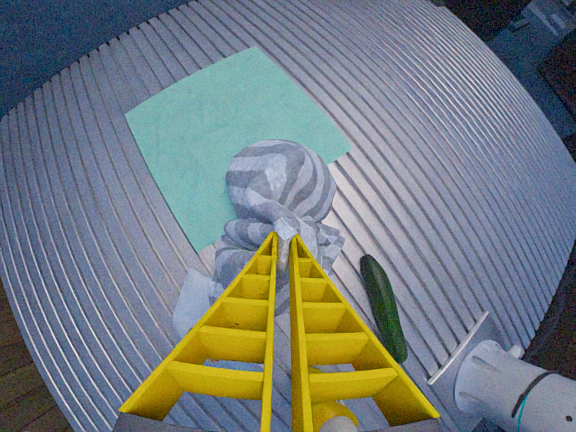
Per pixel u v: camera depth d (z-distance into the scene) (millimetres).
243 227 180
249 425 260
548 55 2129
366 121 392
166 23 418
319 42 434
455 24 545
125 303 286
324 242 267
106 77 371
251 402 270
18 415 415
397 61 447
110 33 385
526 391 179
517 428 165
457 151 403
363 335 66
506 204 393
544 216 400
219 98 374
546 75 2018
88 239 299
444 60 476
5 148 313
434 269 340
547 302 351
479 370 261
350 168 366
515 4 1215
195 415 256
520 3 1266
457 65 483
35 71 322
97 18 335
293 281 94
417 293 329
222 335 63
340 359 72
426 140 399
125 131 346
